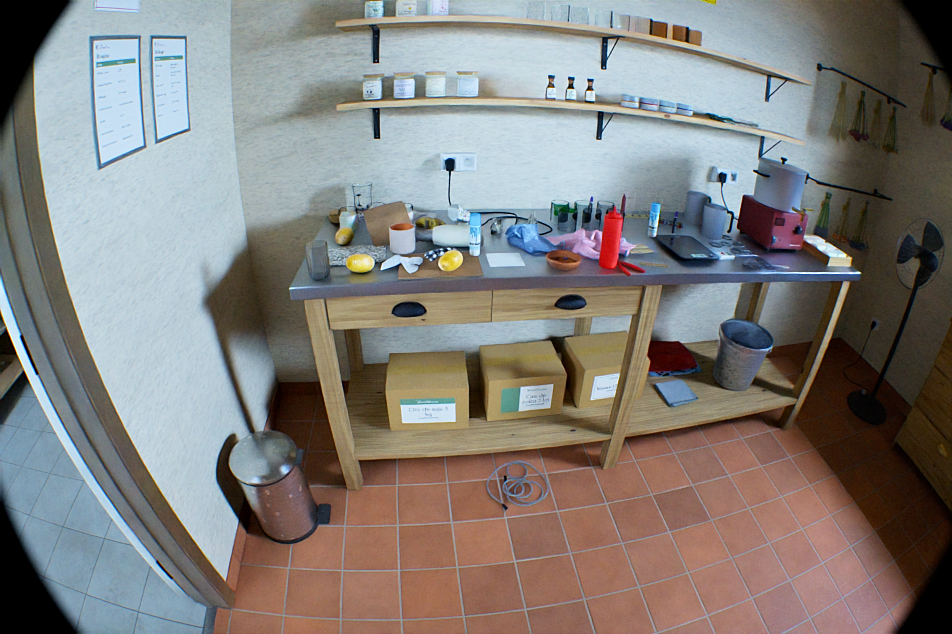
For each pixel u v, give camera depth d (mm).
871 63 1652
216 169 1421
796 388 1894
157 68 896
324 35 1436
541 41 1563
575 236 1545
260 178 1667
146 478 871
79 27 515
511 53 1576
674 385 1997
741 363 1877
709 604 1232
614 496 1711
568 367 1960
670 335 2339
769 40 1601
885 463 1659
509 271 1348
